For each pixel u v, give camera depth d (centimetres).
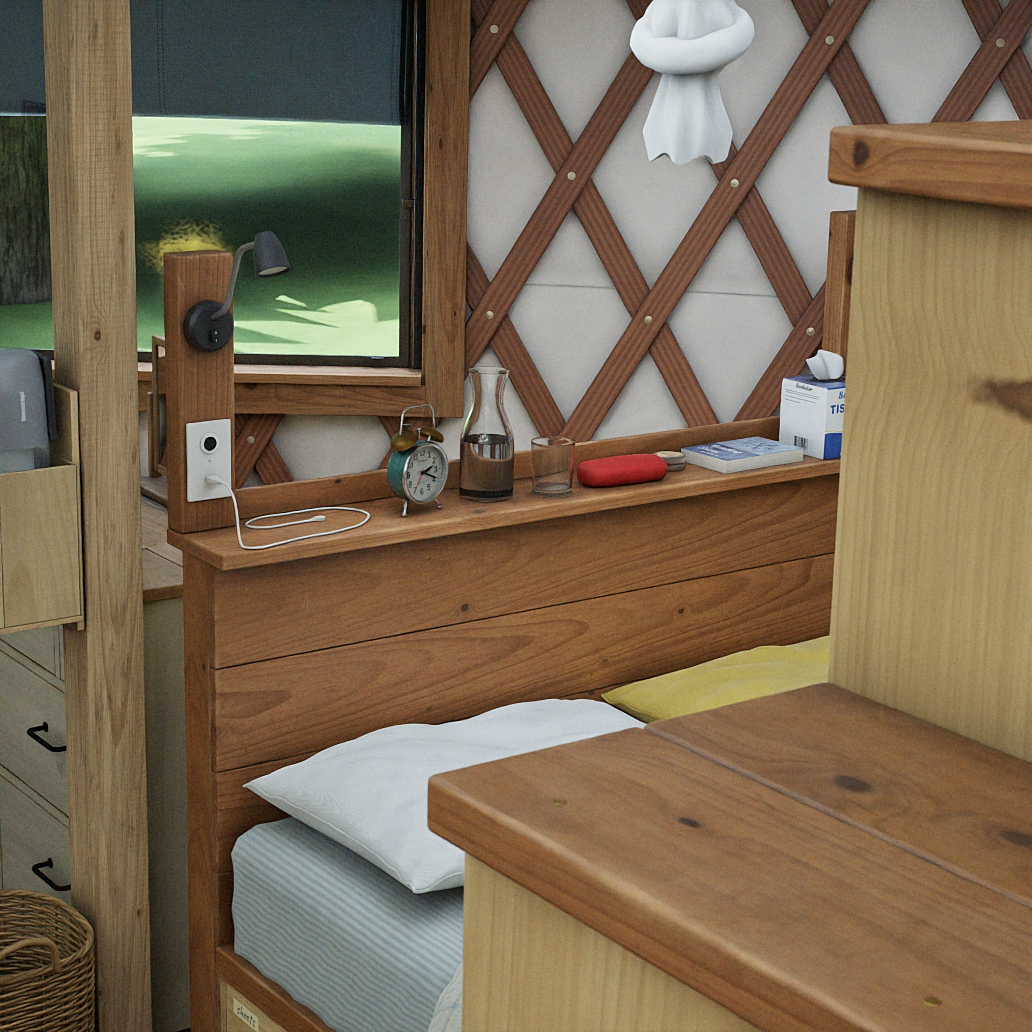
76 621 301.0
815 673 343.0
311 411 401.8
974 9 369.4
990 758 98.4
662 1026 86.5
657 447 356.9
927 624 102.7
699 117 244.4
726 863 86.1
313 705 312.8
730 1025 82.8
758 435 370.1
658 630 350.4
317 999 291.1
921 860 86.8
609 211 395.2
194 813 313.1
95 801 311.1
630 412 403.6
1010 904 82.9
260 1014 303.7
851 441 105.3
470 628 327.0
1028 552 96.9
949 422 99.8
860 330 103.8
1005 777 96.1
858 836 89.1
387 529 308.7
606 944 88.9
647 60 243.0
